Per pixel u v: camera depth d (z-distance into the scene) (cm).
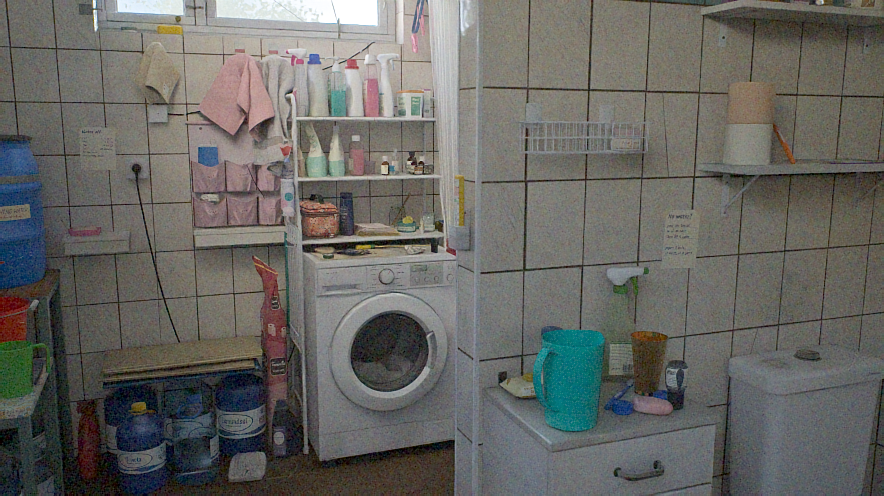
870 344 218.6
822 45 194.4
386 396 307.1
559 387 147.2
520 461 157.2
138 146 306.9
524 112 166.4
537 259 173.5
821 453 192.1
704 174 187.0
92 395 315.5
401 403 309.9
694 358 195.2
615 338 180.5
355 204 344.0
